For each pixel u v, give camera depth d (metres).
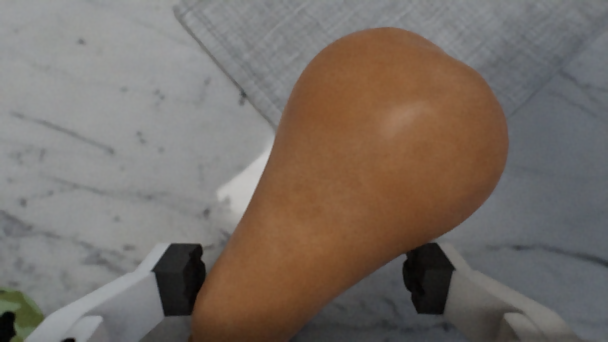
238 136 0.164
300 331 0.152
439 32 0.165
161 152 0.163
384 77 0.068
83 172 0.162
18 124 0.165
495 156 0.072
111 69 0.169
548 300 0.153
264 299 0.080
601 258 0.155
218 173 0.161
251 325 0.081
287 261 0.077
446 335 0.151
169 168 0.162
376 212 0.071
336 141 0.070
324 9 0.167
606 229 0.156
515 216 0.158
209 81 0.167
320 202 0.073
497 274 0.154
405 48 0.071
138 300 0.085
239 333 0.081
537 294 0.153
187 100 0.166
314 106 0.075
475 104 0.066
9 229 0.158
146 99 0.166
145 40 0.170
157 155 0.163
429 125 0.064
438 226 0.078
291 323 0.084
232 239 0.089
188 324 0.152
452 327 0.151
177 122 0.165
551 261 0.155
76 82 0.168
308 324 0.152
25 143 0.164
